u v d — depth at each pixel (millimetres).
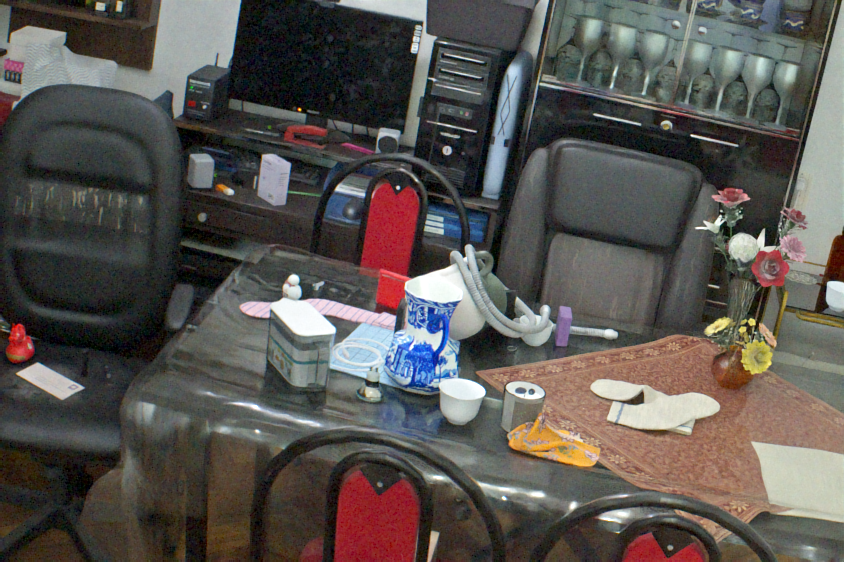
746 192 3628
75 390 2623
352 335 2685
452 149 3478
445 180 3343
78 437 2485
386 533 1970
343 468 1922
